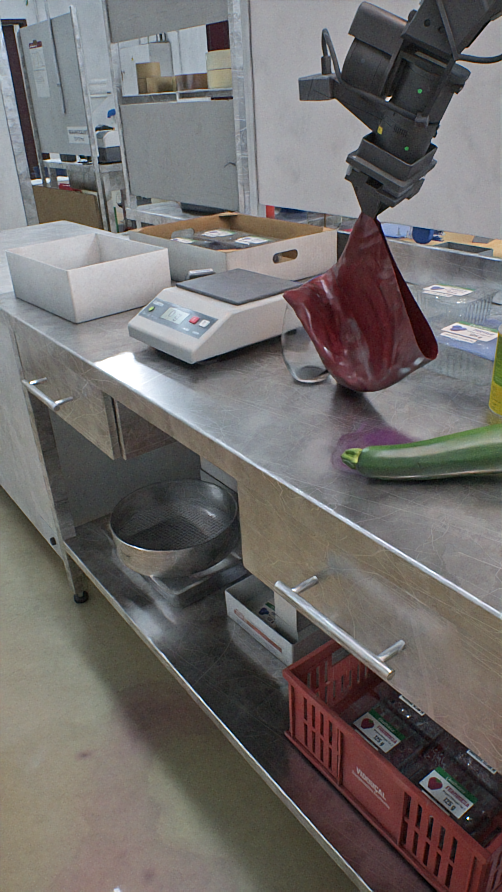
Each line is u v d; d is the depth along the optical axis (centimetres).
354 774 101.9
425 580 57.0
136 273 128.0
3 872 119.8
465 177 123.2
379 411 84.1
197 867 119.1
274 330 105.6
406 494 67.0
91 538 173.4
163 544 168.9
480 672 56.9
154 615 146.5
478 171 120.7
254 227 165.6
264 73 156.7
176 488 172.2
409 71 64.2
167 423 89.0
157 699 153.5
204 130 196.6
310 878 116.3
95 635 173.0
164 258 130.8
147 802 130.9
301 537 73.4
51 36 365.3
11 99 297.5
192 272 124.0
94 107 361.6
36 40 385.2
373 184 72.4
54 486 165.8
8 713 152.0
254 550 83.4
